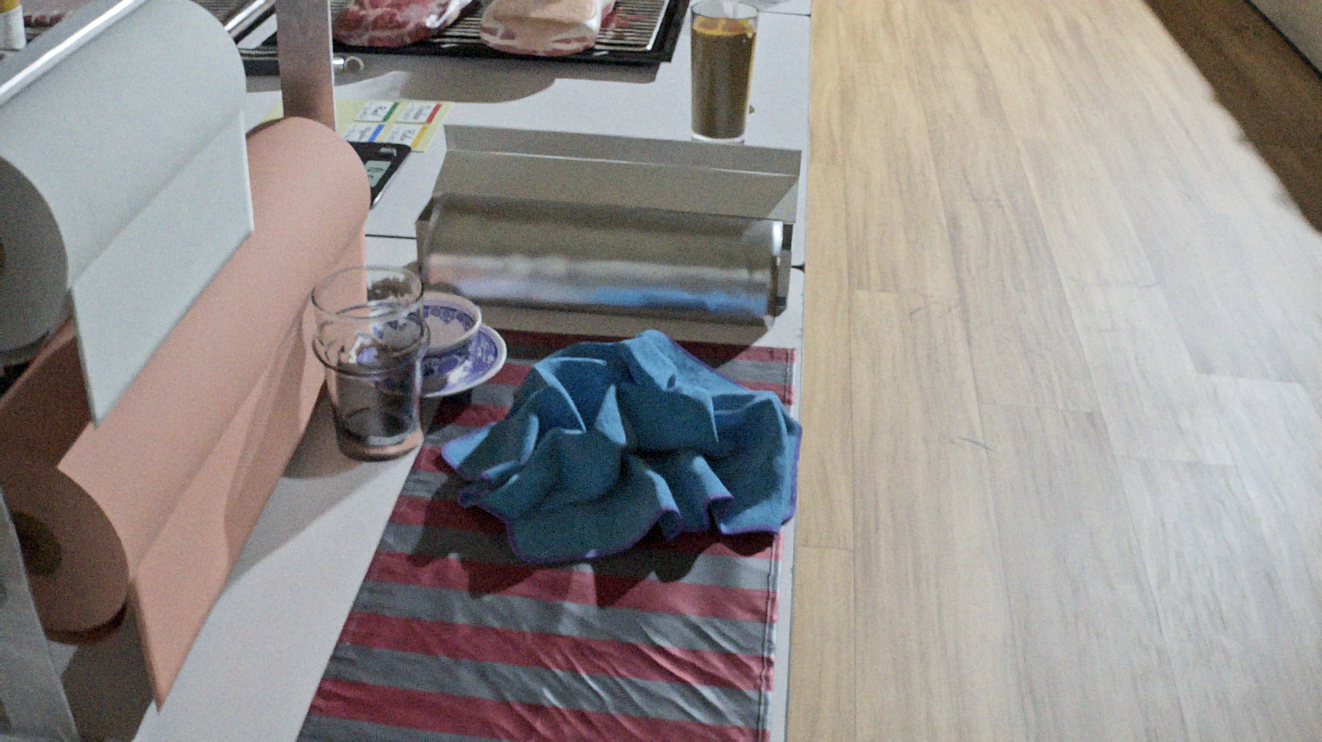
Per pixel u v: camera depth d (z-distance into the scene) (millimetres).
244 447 831
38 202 567
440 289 1146
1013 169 3379
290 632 800
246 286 829
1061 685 1823
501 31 1633
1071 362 2570
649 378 984
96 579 668
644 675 782
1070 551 2077
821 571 2026
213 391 766
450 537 883
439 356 1003
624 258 1133
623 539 880
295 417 932
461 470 943
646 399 936
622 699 765
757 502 907
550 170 1225
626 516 897
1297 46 4507
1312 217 3247
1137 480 2243
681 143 1205
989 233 3047
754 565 870
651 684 776
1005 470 2259
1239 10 4977
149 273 680
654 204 1194
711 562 871
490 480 893
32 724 680
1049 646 1891
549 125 1503
